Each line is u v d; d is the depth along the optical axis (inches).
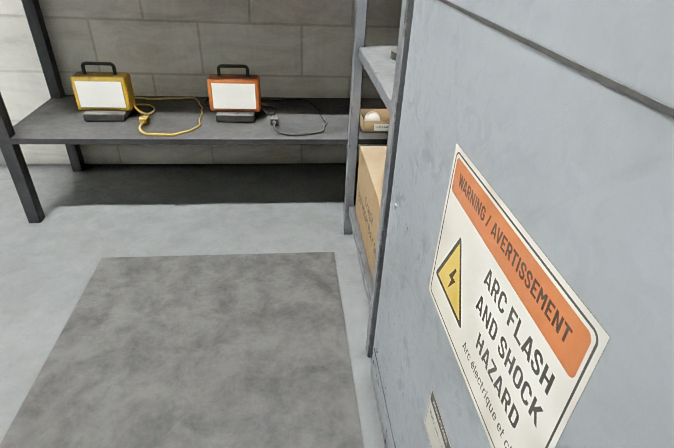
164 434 39.17
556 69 13.24
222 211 69.64
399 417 33.48
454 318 21.78
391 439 36.35
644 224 10.08
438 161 23.71
